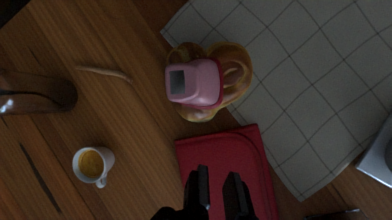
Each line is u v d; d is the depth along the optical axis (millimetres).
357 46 350
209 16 384
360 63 350
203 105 316
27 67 446
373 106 350
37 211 460
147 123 412
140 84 410
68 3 425
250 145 353
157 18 399
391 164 332
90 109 429
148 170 416
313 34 359
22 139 457
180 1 391
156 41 401
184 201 146
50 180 451
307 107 366
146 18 402
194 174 156
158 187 415
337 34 353
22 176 461
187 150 376
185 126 401
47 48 437
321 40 357
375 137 348
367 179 357
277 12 366
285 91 370
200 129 397
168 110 404
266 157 367
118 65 415
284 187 378
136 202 423
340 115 358
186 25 391
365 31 347
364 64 349
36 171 455
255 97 378
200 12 386
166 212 117
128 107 416
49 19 433
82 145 435
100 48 419
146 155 415
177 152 385
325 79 359
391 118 339
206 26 385
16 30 446
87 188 438
